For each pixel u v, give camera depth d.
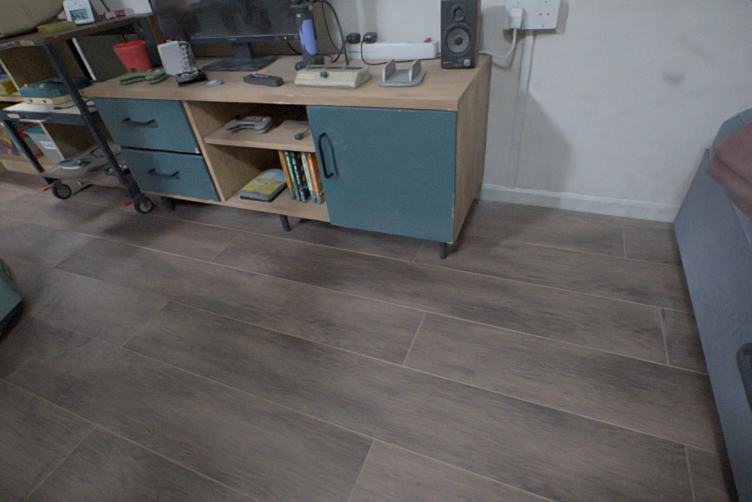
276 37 1.263
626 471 0.756
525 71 1.207
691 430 0.802
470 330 1.054
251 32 1.287
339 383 0.966
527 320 1.061
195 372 1.030
